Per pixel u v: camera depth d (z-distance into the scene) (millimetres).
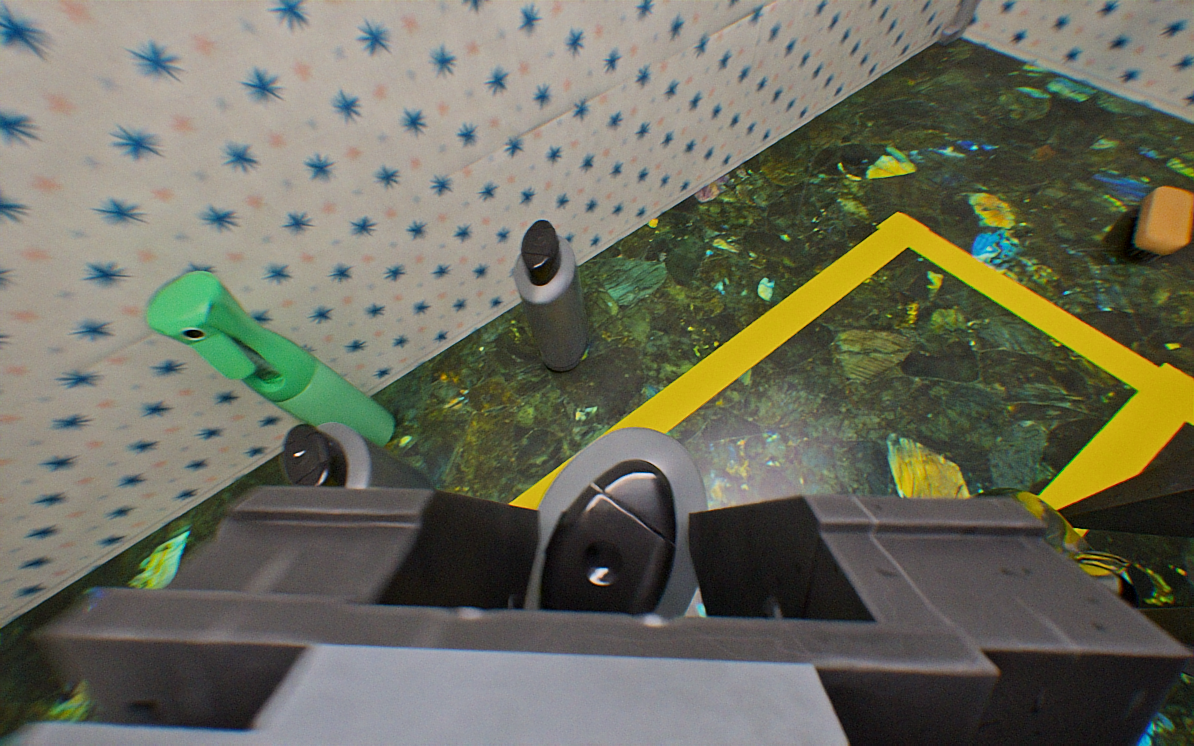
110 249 285
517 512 111
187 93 256
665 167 555
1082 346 465
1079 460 413
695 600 391
